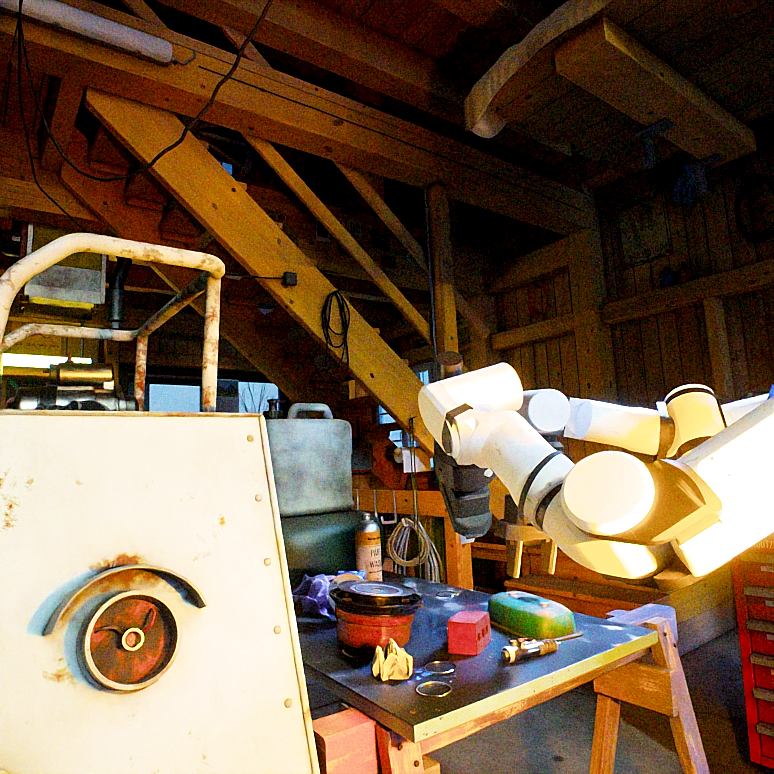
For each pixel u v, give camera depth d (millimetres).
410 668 838
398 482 4284
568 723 2364
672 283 3938
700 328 3862
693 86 2180
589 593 3159
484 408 701
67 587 632
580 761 2059
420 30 3434
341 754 714
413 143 3392
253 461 829
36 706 572
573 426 939
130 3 2678
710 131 2358
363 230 4551
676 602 3080
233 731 666
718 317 3668
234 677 693
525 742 2227
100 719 598
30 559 623
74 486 680
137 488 721
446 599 1299
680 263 3991
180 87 2554
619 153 2703
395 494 3726
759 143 3592
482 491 782
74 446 698
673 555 518
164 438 768
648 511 460
